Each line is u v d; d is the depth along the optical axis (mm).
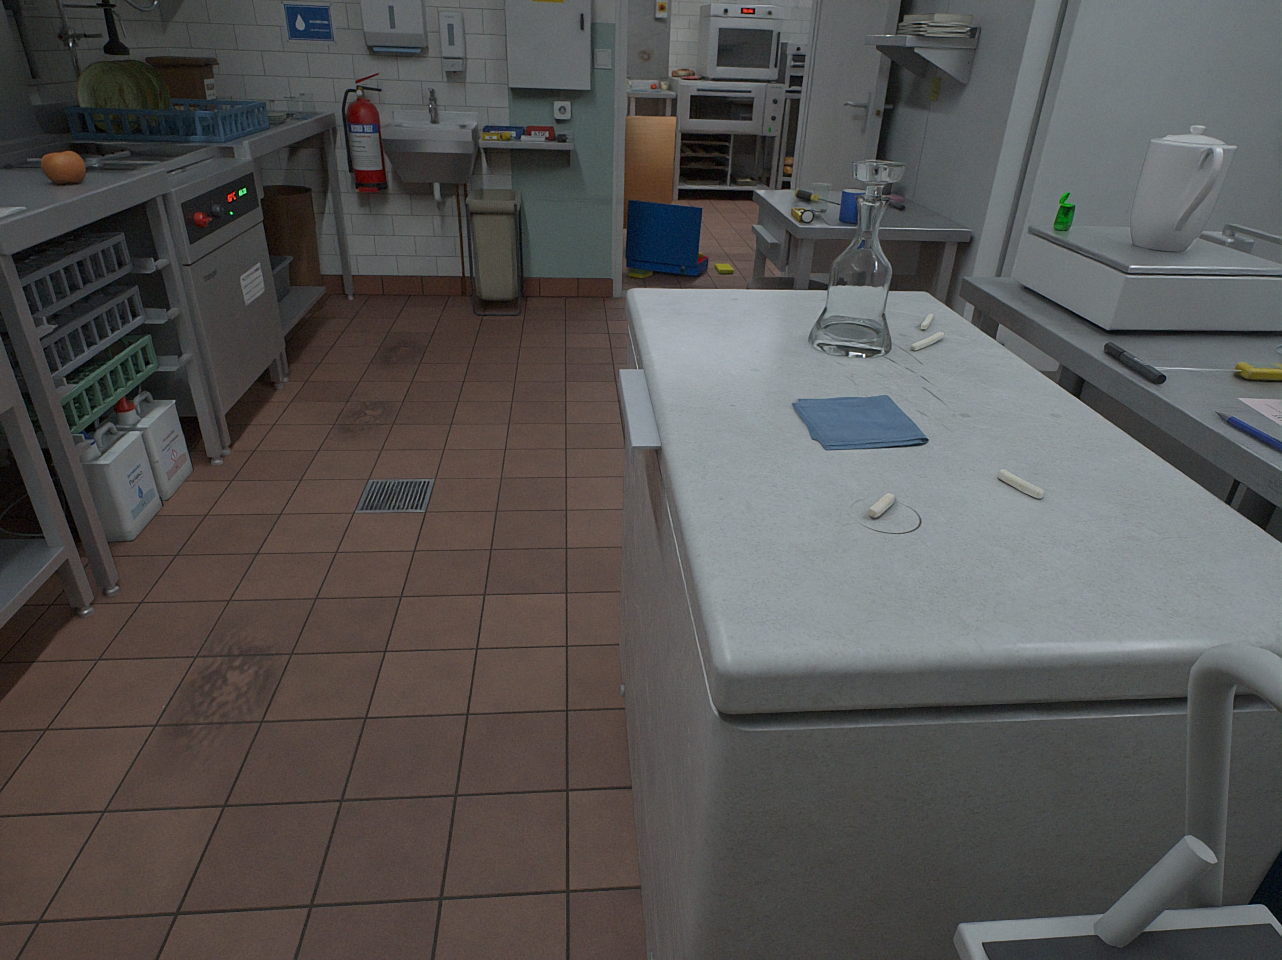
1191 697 511
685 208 4616
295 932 1260
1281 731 664
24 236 1619
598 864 1382
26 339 1661
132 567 2082
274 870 1351
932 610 642
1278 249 2613
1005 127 2436
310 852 1382
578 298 4361
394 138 3636
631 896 1332
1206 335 1313
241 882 1330
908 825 680
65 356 1964
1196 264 1270
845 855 692
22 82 2607
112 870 1340
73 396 1922
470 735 1625
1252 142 2442
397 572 2103
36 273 1793
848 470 849
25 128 2620
